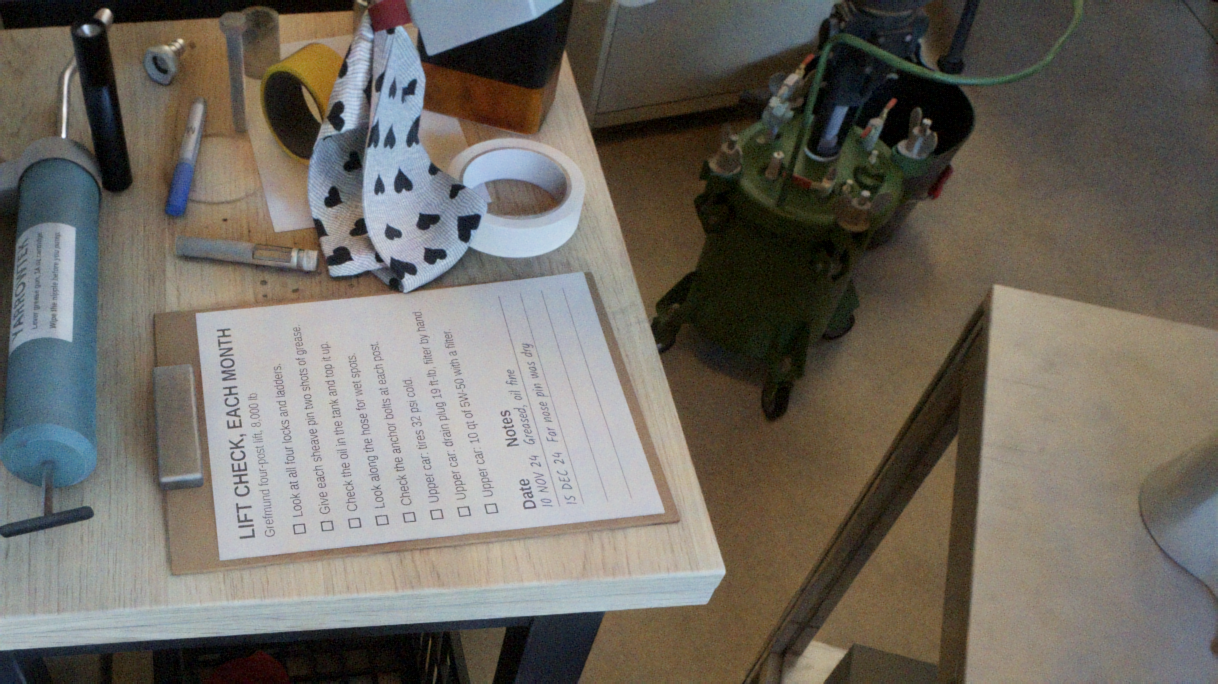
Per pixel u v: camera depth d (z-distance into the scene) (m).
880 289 2.085
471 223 0.798
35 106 0.924
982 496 0.915
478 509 0.703
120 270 0.823
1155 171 2.241
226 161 0.884
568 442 0.729
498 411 0.743
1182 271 2.096
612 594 0.695
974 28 2.493
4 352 0.784
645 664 1.690
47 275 0.738
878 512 1.273
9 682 0.796
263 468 0.722
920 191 2.009
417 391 0.753
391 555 0.691
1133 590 0.867
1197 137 2.292
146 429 0.746
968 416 1.003
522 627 0.809
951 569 0.932
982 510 0.908
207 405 0.750
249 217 0.850
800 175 1.666
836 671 1.451
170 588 0.682
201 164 0.883
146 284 0.815
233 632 0.705
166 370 0.752
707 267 1.847
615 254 0.824
